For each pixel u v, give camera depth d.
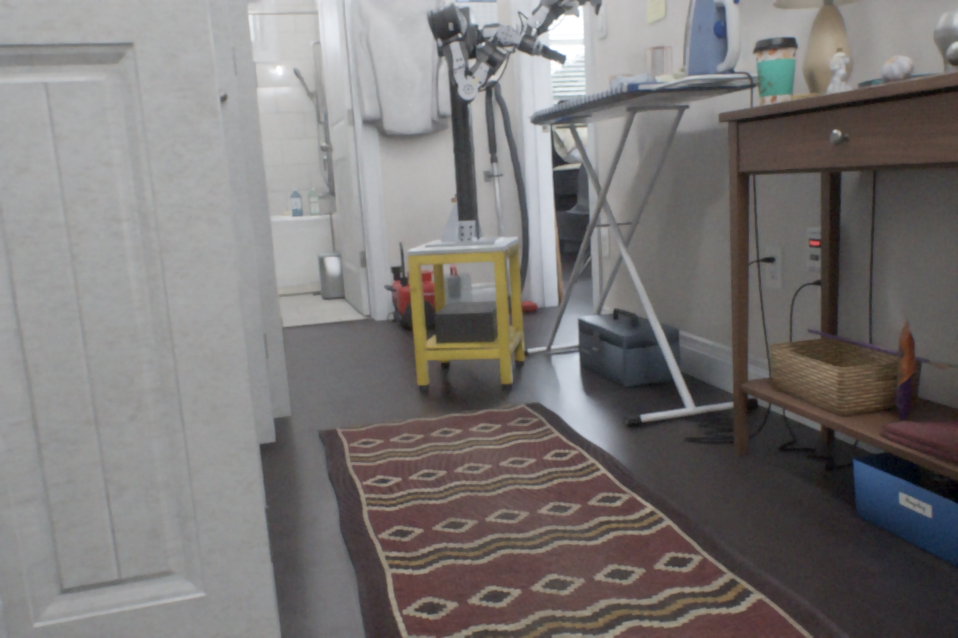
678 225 2.690
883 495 1.480
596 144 3.257
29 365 0.852
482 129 4.190
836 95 1.440
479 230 2.790
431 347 2.689
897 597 1.267
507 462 1.961
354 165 4.176
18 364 0.852
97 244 0.852
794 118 1.585
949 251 1.630
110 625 0.909
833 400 1.616
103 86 0.831
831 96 1.453
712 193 2.466
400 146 4.097
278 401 2.419
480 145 4.200
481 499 1.744
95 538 0.896
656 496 1.690
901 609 1.233
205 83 0.852
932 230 1.666
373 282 4.156
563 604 1.297
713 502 1.667
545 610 1.283
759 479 1.772
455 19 2.445
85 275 0.853
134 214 0.861
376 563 1.469
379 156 4.077
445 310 2.773
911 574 1.333
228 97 2.029
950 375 1.660
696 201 2.562
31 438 0.867
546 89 4.102
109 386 0.876
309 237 5.868
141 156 0.849
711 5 1.909
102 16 0.817
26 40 0.802
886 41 1.733
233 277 0.889
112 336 0.870
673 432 2.122
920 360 1.589
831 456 1.881
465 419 2.321
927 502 1.381
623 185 3.067
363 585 1.392
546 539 1.533
